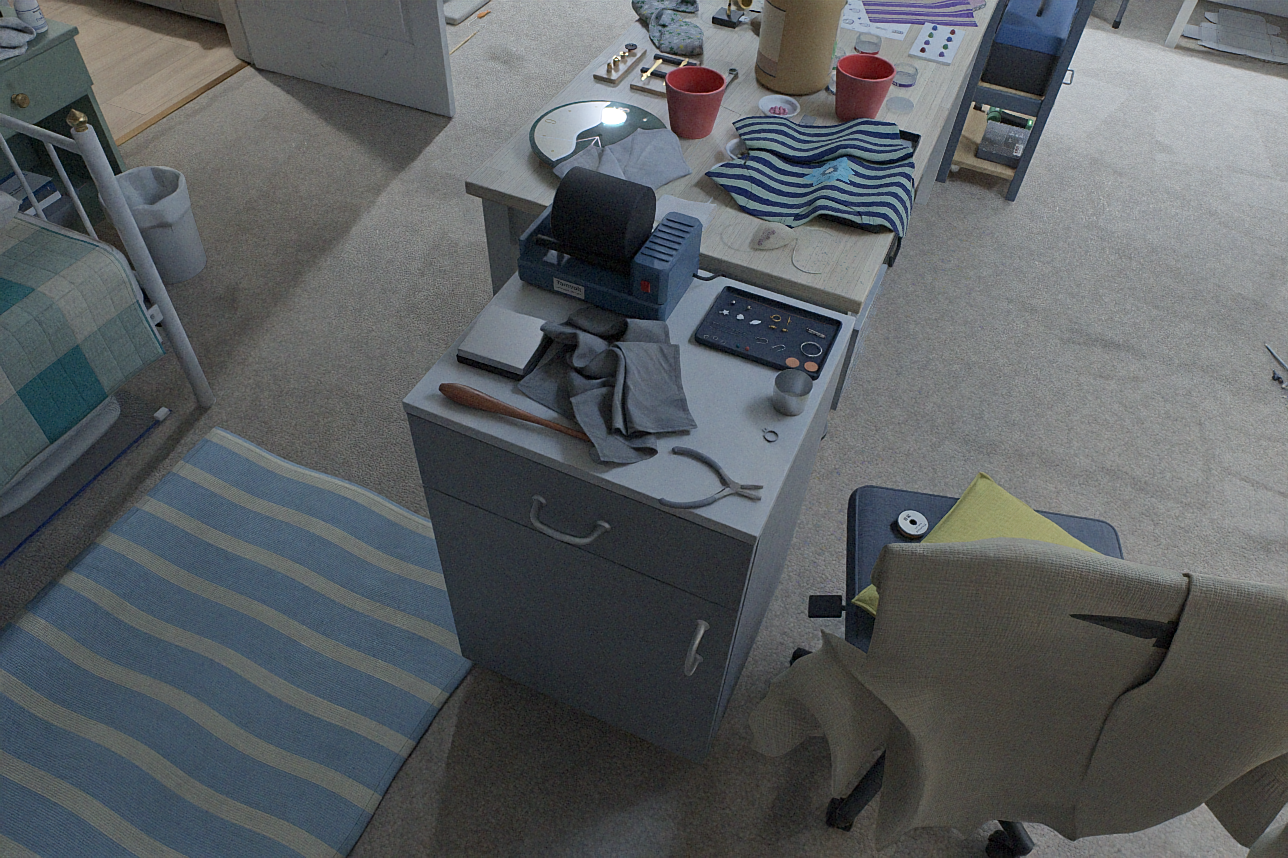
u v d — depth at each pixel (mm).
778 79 1748
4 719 1652
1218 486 2148
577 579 1324
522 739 1675
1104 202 2931
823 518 2039
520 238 1309
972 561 867
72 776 1590
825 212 1462
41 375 1713
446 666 1759
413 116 3112
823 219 1497
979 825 1158
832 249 1444
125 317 1845
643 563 1217
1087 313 2554
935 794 1098
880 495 1508
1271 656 865
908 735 1033
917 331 2473
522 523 1279
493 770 1634
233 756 1626
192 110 3086
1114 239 2797
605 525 1184
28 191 1872
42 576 1860
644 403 1185
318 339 2360
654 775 1640
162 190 2459
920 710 990
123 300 1823
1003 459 2178
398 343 2361
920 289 2595
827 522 2032
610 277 1306
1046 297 2594
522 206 1516
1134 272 2690
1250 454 2220
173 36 3436
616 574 1267
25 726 1645
